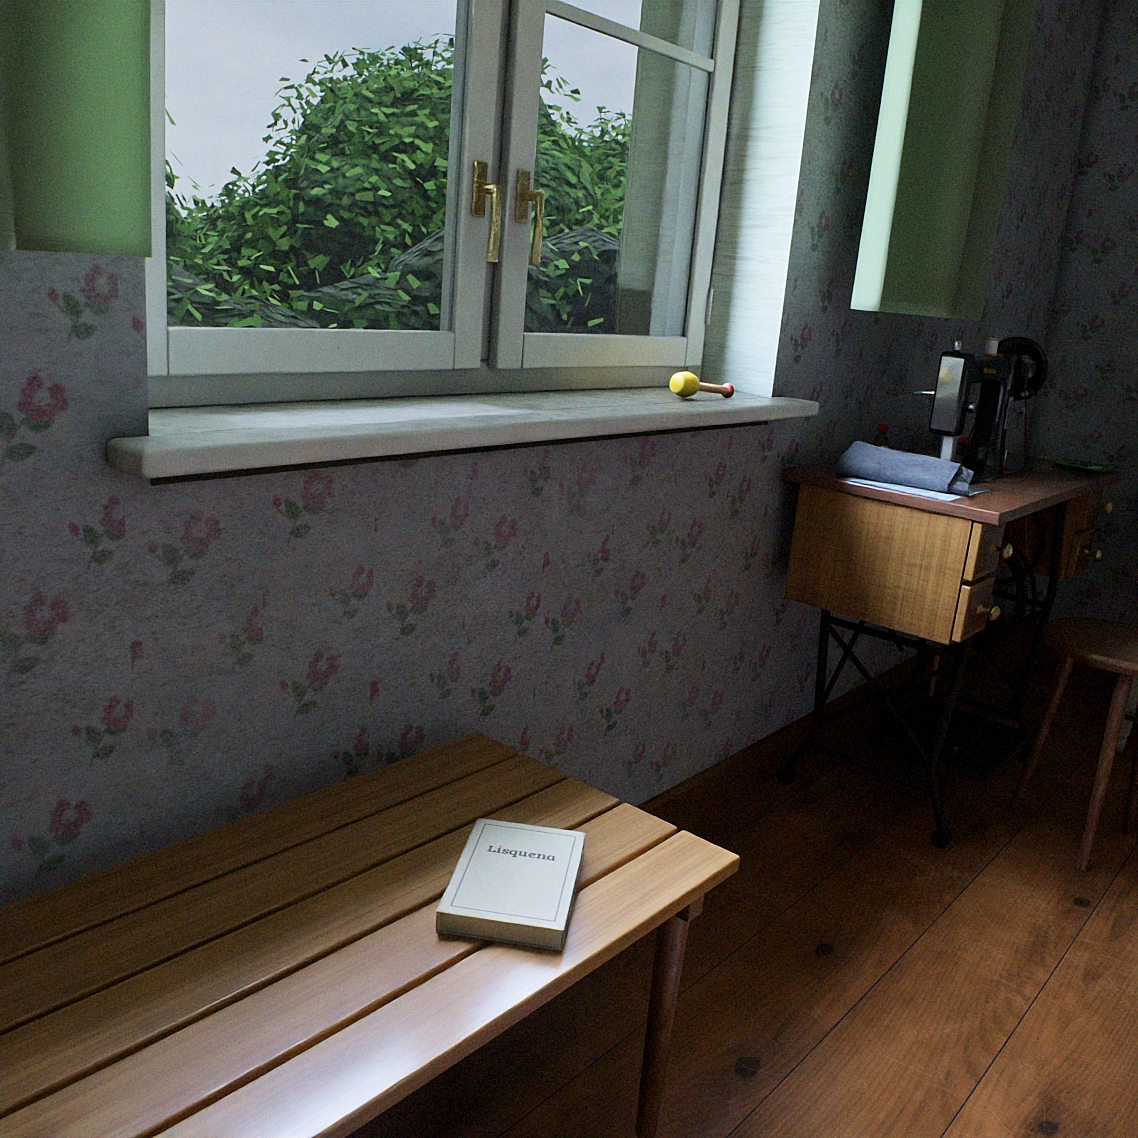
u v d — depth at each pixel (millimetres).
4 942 981
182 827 1226
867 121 2066
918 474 1983
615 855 1237
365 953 1020
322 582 1300
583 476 1646
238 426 1172
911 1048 1557
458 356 1576
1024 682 2571
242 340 1292
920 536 1934
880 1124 1402
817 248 2032
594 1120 1377
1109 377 3174
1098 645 2070
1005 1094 1471
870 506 1991
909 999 1672
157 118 1139
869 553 2008
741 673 2218
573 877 1136
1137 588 3217
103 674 1102
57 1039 865
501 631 1586
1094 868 2119
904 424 2564
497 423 1359
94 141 850
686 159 2009
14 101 799
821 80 1898
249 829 1225
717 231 2053
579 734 1812
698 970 1710
